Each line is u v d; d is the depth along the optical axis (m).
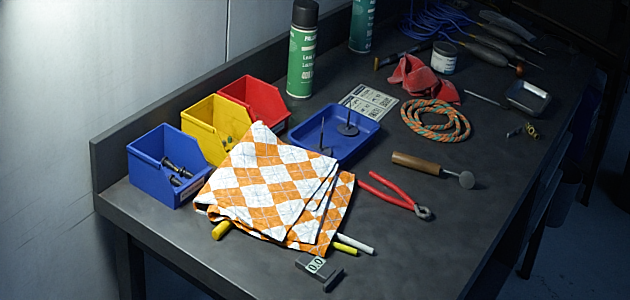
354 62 1.805
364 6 1.757
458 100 1.684
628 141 3.806
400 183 1.397
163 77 1.378
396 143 1.512
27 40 1.039
